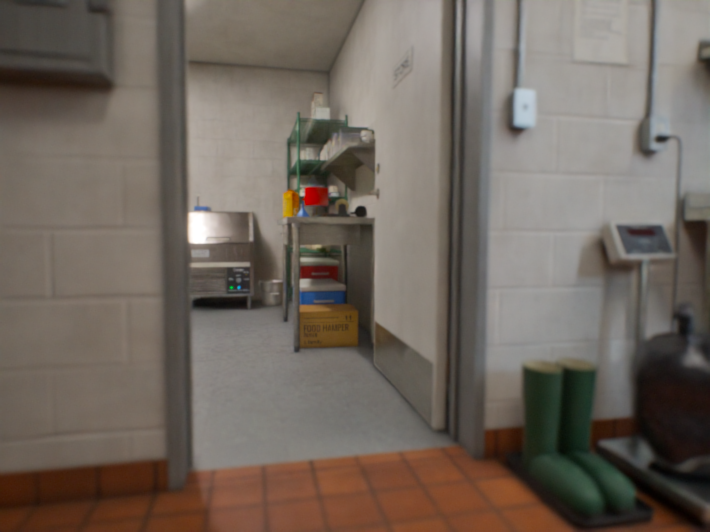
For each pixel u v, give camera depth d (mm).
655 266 1774
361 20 3858
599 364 1750
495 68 1590
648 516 1288
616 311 1751
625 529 1268
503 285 1647
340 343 3246
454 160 1752
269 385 2435
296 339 3087
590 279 1719
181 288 1470
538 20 1611
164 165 1381
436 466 1604
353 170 4140
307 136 5049
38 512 1332
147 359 1417
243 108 5255
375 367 2765
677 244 1634
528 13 1602
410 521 1299
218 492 1438
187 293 1551
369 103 3624
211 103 5181
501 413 1678
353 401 2212
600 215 1711
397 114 2307
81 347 1376
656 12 1686
